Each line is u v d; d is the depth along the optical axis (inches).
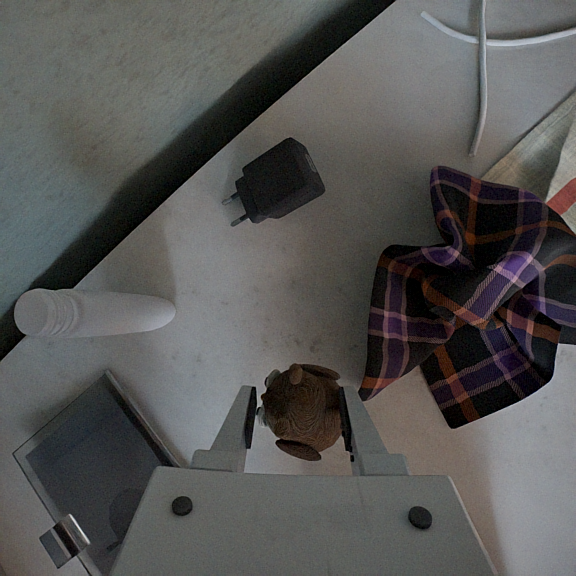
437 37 10.77
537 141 9.66
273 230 11.26
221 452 5.20
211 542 3.55
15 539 12.03
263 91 14.60
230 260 11.46
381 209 10.58
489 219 9.50
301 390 6.38
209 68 11.48
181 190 12.14
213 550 3.46
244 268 11.32
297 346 10.66
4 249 11.67
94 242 15.26
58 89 8.49
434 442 9.41
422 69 10.77
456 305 8.19
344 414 6.10
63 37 7.49
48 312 6.65
